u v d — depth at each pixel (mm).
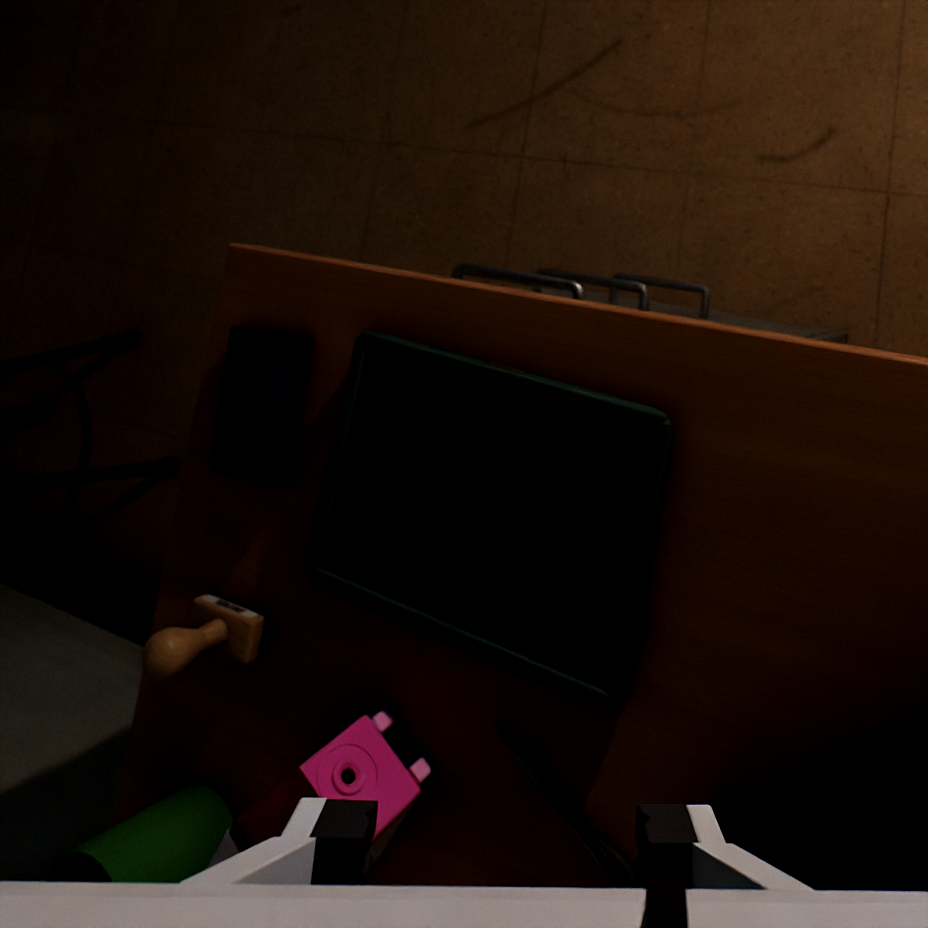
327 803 164
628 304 1099
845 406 514
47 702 1292
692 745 510
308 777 524
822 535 505
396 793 539
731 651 511
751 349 541
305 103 1716
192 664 656
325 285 677
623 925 118
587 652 530
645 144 1418
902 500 492
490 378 589
